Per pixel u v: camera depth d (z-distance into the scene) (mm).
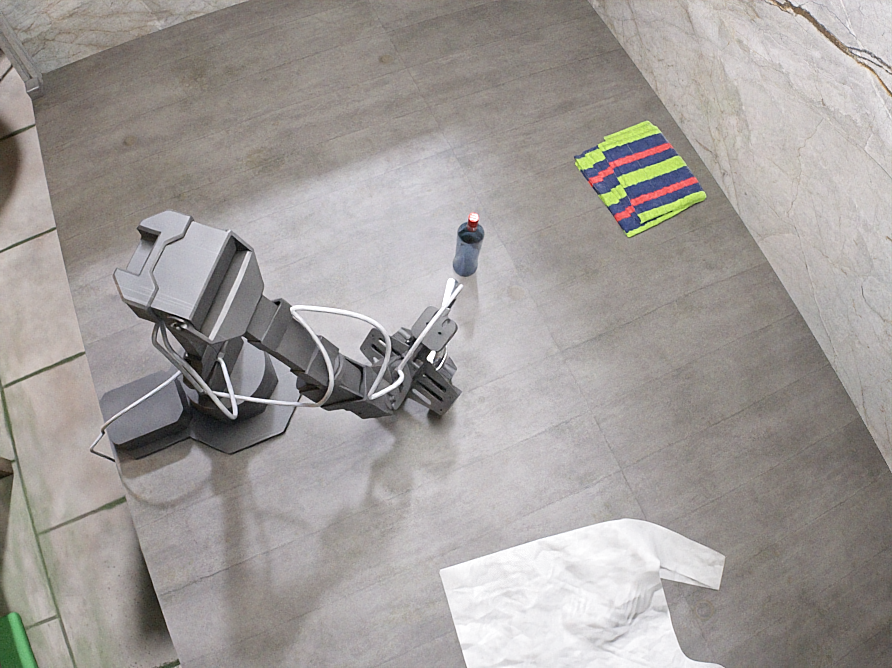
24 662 1510
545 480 957
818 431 996
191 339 591
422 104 1176
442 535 926
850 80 790
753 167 1041
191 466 944
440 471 956
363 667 861
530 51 1230
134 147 1127
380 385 796
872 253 870
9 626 1538
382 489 945
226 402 895
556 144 1158
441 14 1255
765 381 1021
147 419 910
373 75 1196
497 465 962
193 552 903
